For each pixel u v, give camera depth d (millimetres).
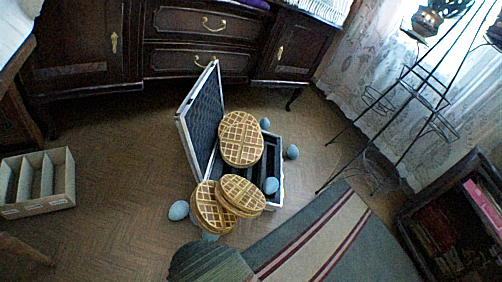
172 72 744
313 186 935
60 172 566
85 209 532
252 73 929
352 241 764
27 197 437
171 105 1011
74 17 398
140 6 477
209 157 783
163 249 550
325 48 993
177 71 749
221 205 627
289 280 586
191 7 581
